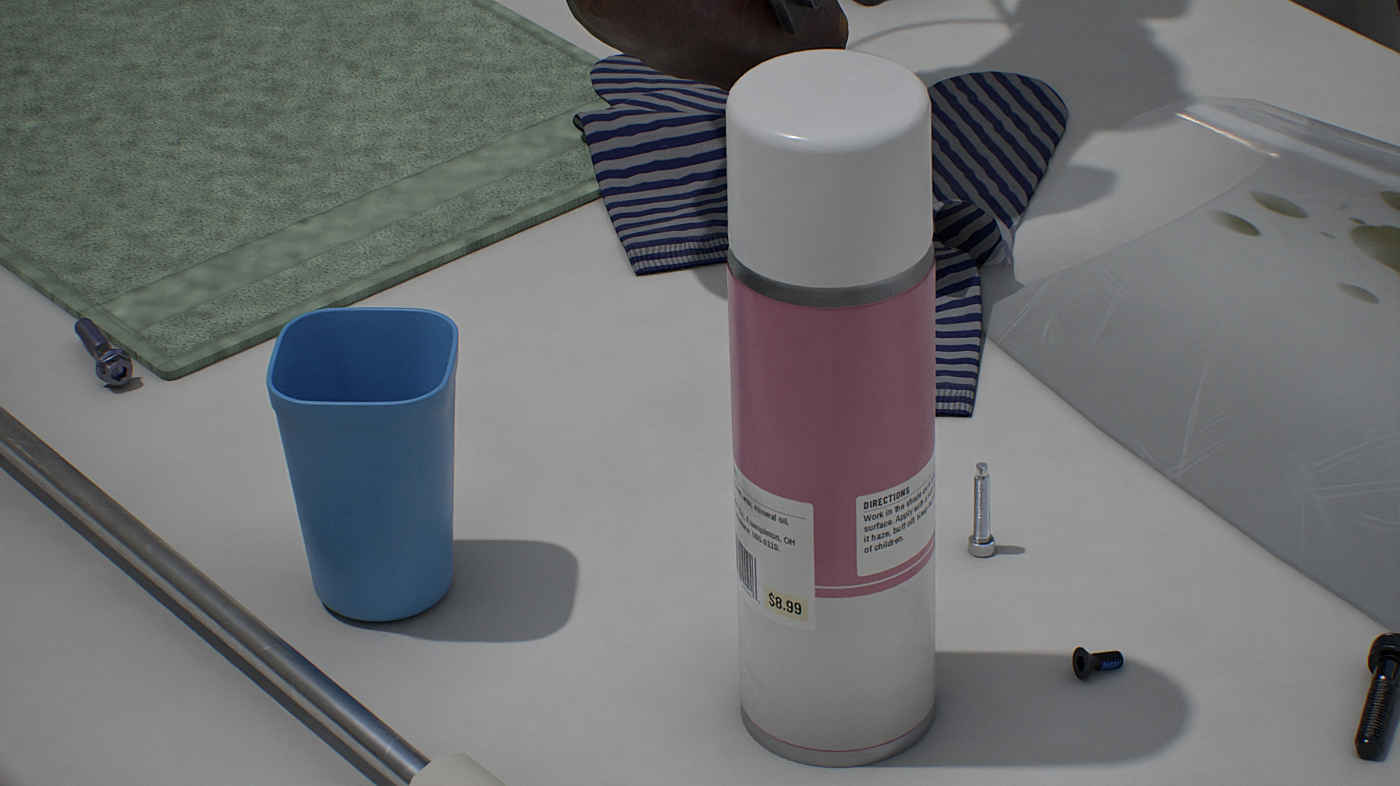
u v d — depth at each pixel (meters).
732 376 1.316
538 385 1.578
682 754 1.378
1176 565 1.463
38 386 1.588
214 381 1.587
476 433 1.550
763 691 1.366
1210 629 1.429
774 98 1.265
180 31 1.831
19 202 1.703
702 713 1.397
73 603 1.463
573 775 1.370
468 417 1.560
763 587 1.342
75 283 1.646
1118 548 1.473
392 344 1.443
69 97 1.781
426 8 1.843
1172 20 1.821
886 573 1.331
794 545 1.324
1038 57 1.795
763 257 1.272
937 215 1.619
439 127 1.748
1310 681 1.402
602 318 1.619
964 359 1.580
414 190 1.702
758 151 1.253
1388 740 1.373
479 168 1.716
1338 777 1.356
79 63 1.808
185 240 1.672
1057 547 1.475
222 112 1.765
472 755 1.380
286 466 1.535
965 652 1.422
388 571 1.428
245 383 1.585
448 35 1.820
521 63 1.795
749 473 1.323
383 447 1.395
